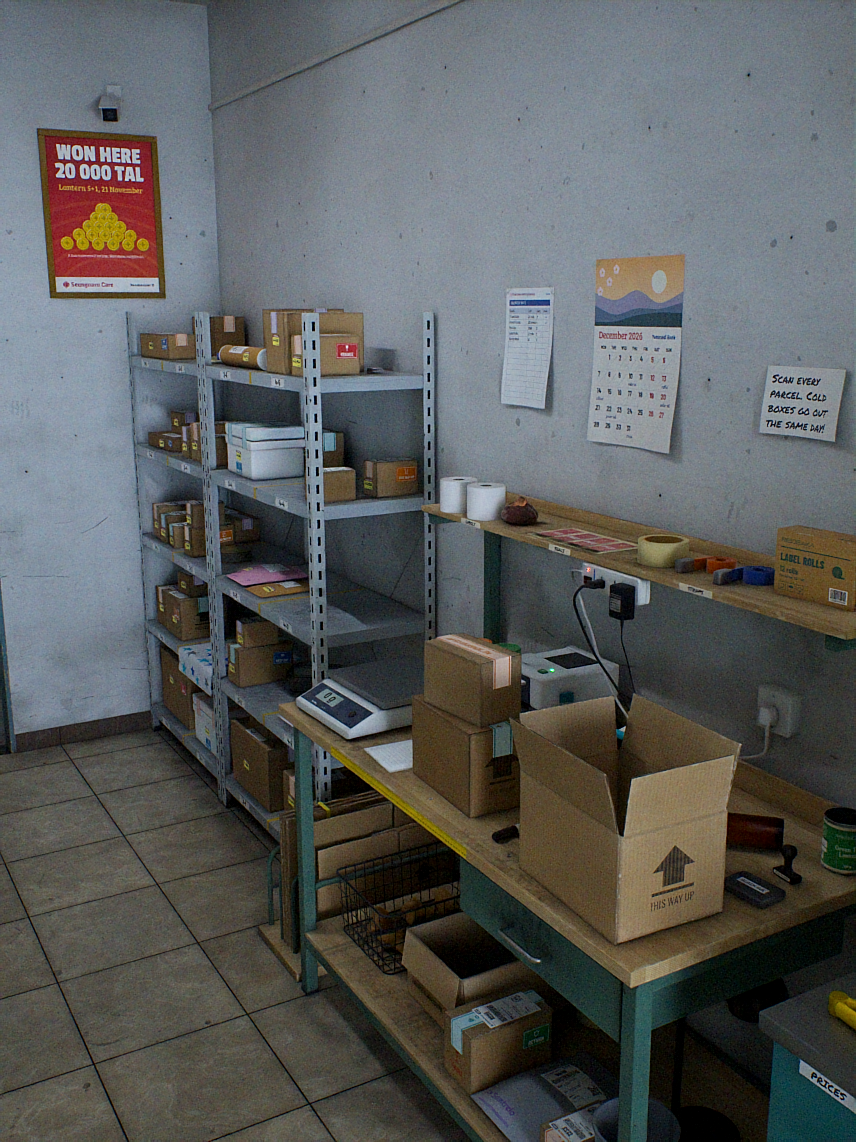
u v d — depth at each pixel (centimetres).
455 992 252.8
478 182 303.6
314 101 383.5
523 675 264.5
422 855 327.0
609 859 179.8
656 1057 252.1
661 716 203.0
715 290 233.1
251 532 464.7
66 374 458.0
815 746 223.8
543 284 283.8
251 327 456.1
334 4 363.1
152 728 500.5
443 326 327.7
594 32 256.4
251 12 420.4
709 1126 226.6
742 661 238.6
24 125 433.0
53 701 480.5
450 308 323.2
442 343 329.2
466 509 290.6
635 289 254.2
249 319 457.0
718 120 227.1
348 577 403.4
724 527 238.7
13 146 432.5
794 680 226.6
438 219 323.4
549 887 197.4
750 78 218.8
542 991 264.6
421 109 324.5
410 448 353.1
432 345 330.9
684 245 239.4
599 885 183.2
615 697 253.0
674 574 223.3
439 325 329.5
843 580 195.9
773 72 213.8
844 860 202.6
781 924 190.1
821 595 200.1
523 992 252.4
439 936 277.8
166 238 467.6
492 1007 246.9
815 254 210.2
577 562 284.8
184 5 453.9
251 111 431.0
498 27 287.8
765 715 226.8
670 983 182.3
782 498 223.9
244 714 431.6
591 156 262.2
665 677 260.6
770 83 214.7
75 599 477.0
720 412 235.9
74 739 487.1
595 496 275.4
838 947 210.8
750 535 232.5
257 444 369.4
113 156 450.6
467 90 303.2
